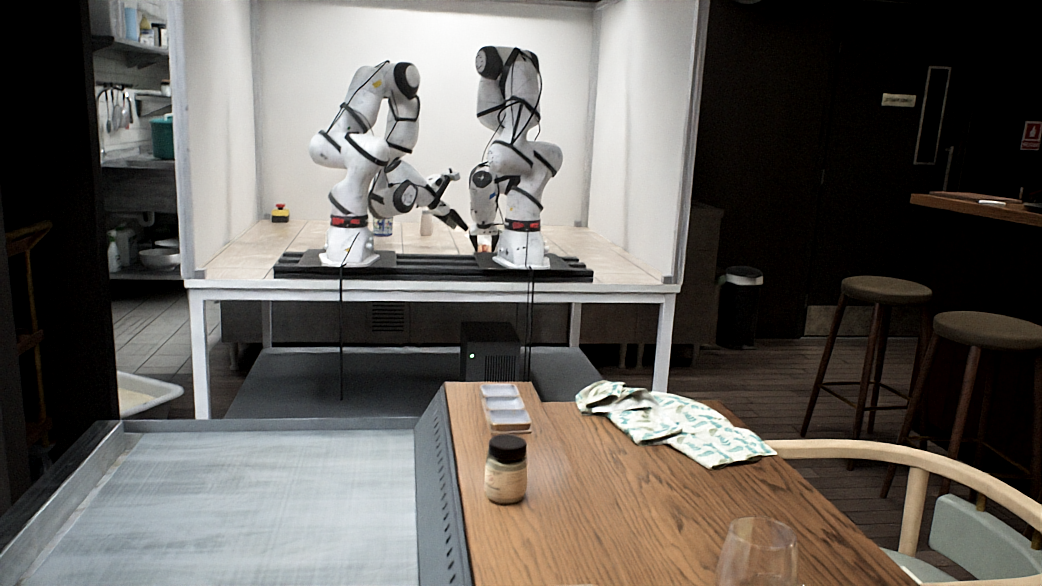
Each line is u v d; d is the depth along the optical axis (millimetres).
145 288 5595
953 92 4842
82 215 2646
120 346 4272
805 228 4895
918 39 4730
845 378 4303
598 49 3557
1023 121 4938
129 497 1265
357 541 1168
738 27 4542
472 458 1236
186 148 2199
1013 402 2984
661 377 2603
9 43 2494
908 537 1705
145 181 5015
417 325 4035
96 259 2686
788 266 4939
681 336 4262
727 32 4539
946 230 3361
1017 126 4940
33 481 2746
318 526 1204
